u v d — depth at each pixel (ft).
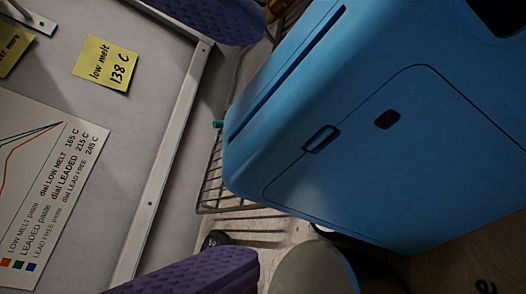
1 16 1.258
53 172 1.223
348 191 0.367
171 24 1.666
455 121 0.290
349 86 0.254
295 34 0.323
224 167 0.350
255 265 0.341
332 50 0.248
